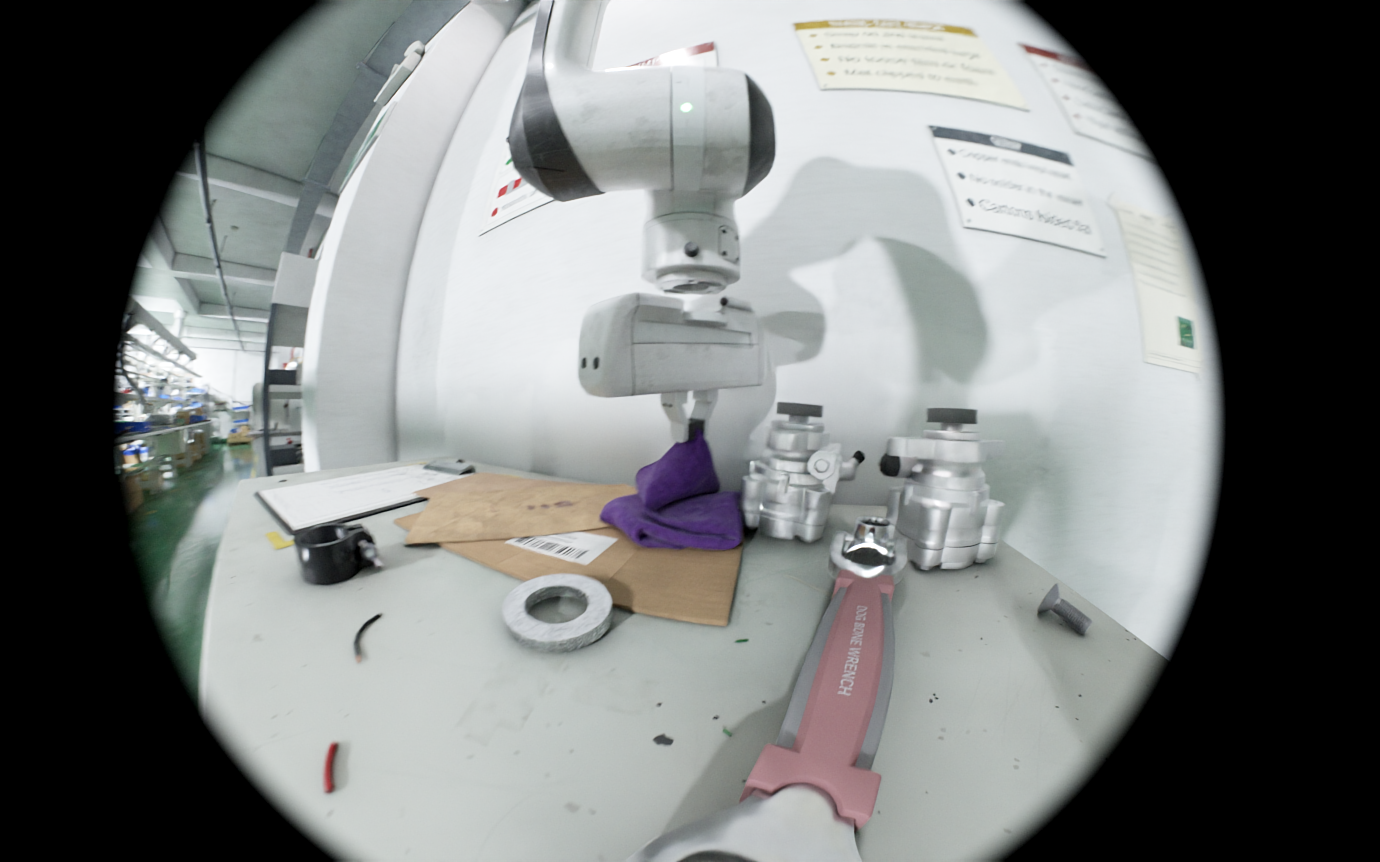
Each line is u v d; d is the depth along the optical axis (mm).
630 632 132
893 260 313
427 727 55
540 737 65
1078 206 161
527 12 653
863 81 275
